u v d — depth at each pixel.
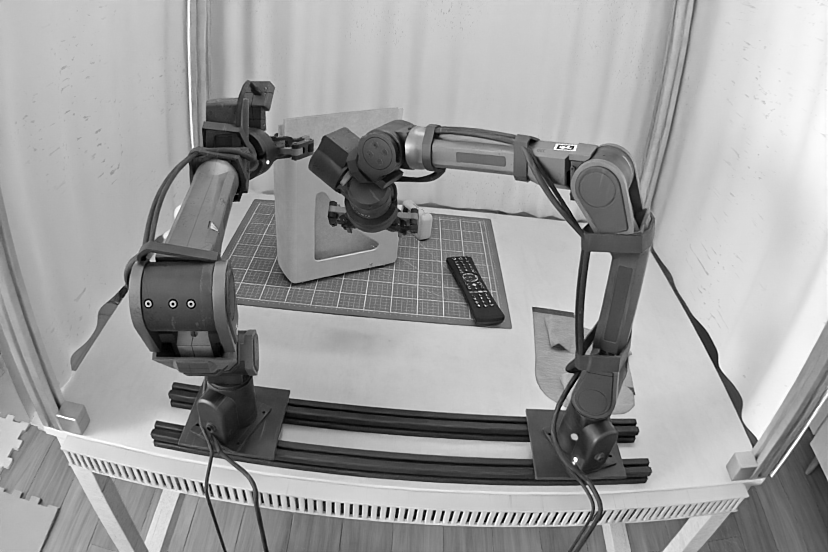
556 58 1.293
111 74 0.922
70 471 1.493
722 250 1.056
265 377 0.925
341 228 1.176
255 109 0.823
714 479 0.767
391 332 1.054
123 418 0.806
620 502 0.743
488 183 1.481
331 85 1.363
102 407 0.817
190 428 0.760
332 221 0.920
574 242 1.402
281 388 0.907
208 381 0.727
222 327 0.454
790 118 0.815
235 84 1.366
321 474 0.767
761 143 0.910
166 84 1.210
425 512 0.745
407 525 1.506
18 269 0.640
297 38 1.291
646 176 1.376
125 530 0.941
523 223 1.466
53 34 0.704
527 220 1.483
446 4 1.246
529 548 1.446
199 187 0.599
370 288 1.163
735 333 0.969
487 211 1.636
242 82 1.370
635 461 0.771
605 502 0.744
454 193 1.493
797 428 0.692
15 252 0.630
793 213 0.801
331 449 0.771
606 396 0.688
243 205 1.438
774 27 0.820
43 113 0.723
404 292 1.160
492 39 1.281
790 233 0.811
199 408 0.727
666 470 0.790
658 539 1.450
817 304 0.710
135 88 1.063
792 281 0.809
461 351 1.021
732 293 1.022
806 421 0.698
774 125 0.866
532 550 1.440
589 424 0.734
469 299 1.118
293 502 0.744
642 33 1.228
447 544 1.455
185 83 1.297
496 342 1.049
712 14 1.076
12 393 1.704
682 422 0.881
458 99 1.361
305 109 1.390
